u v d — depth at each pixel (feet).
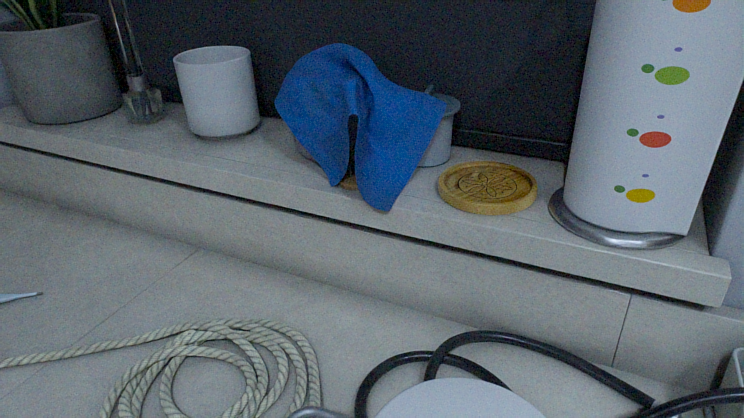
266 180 2.088
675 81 1.356
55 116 2.675
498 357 1.882
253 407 1.649
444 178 1.972
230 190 2.211
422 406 0.906
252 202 2.264
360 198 1.927
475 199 1.840
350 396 1.755
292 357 1.877
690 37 1.296
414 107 1.974
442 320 2.057
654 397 1.710
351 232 2.063
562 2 1.859
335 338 1.992
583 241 1.638
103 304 2.212
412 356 1.854
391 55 2.246
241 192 2.186
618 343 1.765
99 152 2.495
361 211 1.944
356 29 2.261
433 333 1.997
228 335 1.944
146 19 2.767
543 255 1.690
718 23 1.266
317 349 1.946
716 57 1.306
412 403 0.912
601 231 1.630
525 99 2.082
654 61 1.351
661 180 1.506
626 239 1.590
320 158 2.057
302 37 2.399
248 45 2.555
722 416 1.519
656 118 1.415
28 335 2.064
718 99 1.355
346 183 1.984
